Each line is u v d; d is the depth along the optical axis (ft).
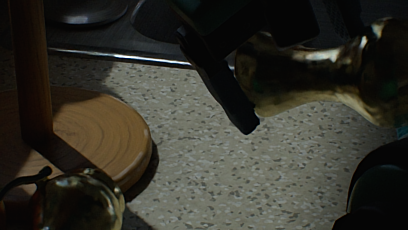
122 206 2.065
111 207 1.979
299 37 1.429
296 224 2.179
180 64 2.762
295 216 2.202
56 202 1.953
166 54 2.808
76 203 1.949
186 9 1.591
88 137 2.373
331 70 1.792
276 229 2.164
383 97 1.713
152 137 2.468
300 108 2.586
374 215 0.944
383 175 0.988
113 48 2.840
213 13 1.590
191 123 2.523
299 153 2.411
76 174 2.007
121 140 2.367
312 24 1.428
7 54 2.826
